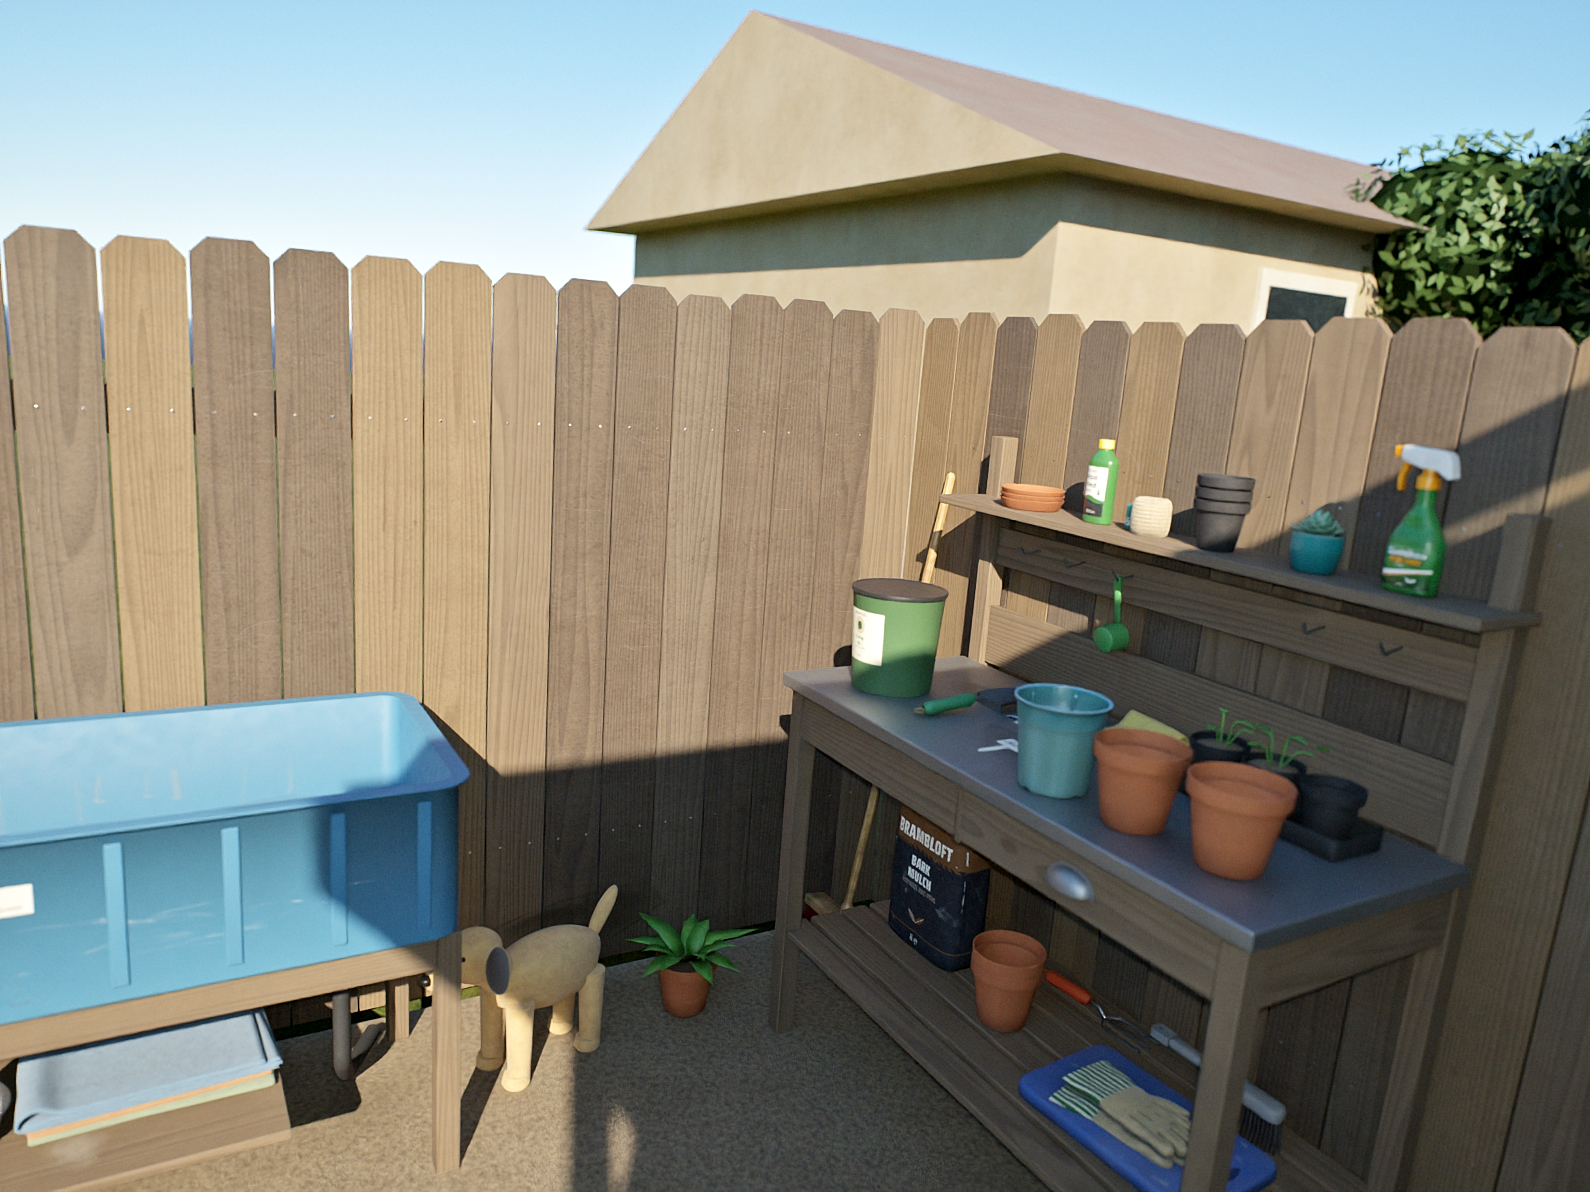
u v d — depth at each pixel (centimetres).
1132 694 231.5
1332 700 198.0
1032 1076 208.0
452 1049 208.7
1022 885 271.1
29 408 200.6
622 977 283.9
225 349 214.0
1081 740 184.1
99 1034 177.3
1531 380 167.5
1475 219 781.2
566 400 249.8
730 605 282.8
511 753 261.7
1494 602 167.3
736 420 272.2
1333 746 192.7
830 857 317.4
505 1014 243.7
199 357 212.2
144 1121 195.8
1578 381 162.1
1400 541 172.1
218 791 225.9
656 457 263.7
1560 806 166.7
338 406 226.3
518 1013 234.5
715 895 300.2
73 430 204.6
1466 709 171.6
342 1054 222.8
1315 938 157.1
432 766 212.5
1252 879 161.2
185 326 209.9
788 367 276.2
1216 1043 154.0
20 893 165.4
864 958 250.1
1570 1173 167.9
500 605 252.5
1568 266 780.9
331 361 223.9
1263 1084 214.1
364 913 192.5
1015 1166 226.9
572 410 251.0
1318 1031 203.4
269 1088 206.6
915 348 293.9
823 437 285.7
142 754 217.3
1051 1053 221.7
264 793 230.4
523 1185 212.0
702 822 293.7
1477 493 175.0
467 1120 228.3
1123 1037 227.9
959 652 287.9
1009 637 263.6
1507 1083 175.1
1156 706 226.1
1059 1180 185.7
